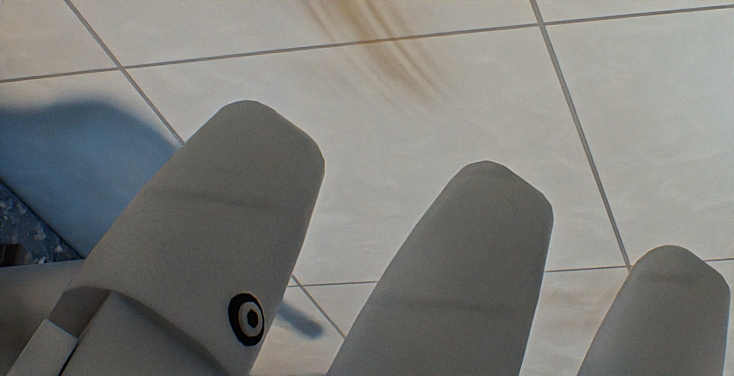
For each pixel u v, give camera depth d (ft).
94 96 2.277
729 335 3.009
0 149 2.450
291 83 2.216
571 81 2.173
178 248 0.317
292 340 3.145
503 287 0.377
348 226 2.637
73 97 2.283
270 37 2.107
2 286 2.000
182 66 2.187
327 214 2.598
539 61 2.130
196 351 0.308
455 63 2.145
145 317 0.305
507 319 0.371
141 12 2.065
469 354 0.356
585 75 2.157
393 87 2.212
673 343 0.407
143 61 2.180
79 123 2.356
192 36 2.114
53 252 2.700
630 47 2.086
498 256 0.383
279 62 2.165
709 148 2.328
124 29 2.105
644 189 2.459
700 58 2.101
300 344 3.163
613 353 0.403
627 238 2.626
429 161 2.409
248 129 0.352
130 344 0.301
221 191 0.334
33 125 2.370
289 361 3.260
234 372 0.313
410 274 0.370
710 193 2.461
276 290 0.333
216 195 0.333
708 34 2.047
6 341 1.888
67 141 2.412
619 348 0.403
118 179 2.523
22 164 2.494
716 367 0.413
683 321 0.415
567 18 2.030
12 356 1.868
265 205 0.340
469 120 2.287
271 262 0.333
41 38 2.136
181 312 0.308
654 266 0.431
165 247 0.316
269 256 0.333
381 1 2.016
